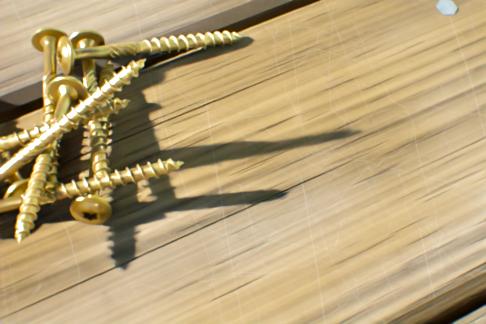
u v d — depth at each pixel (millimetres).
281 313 422
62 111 445
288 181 455
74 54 461
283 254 436
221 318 418
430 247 443
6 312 412
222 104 474
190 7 503
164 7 502
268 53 492
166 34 494
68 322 412
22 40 485
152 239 435
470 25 511
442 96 486
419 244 443
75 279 422
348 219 447
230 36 488
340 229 444
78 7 498
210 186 451
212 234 438
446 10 514
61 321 412
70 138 458
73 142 457
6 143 432
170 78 480
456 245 445
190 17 500
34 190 419
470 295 437
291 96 479
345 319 422
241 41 494
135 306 418
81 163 452
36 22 491
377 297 429
